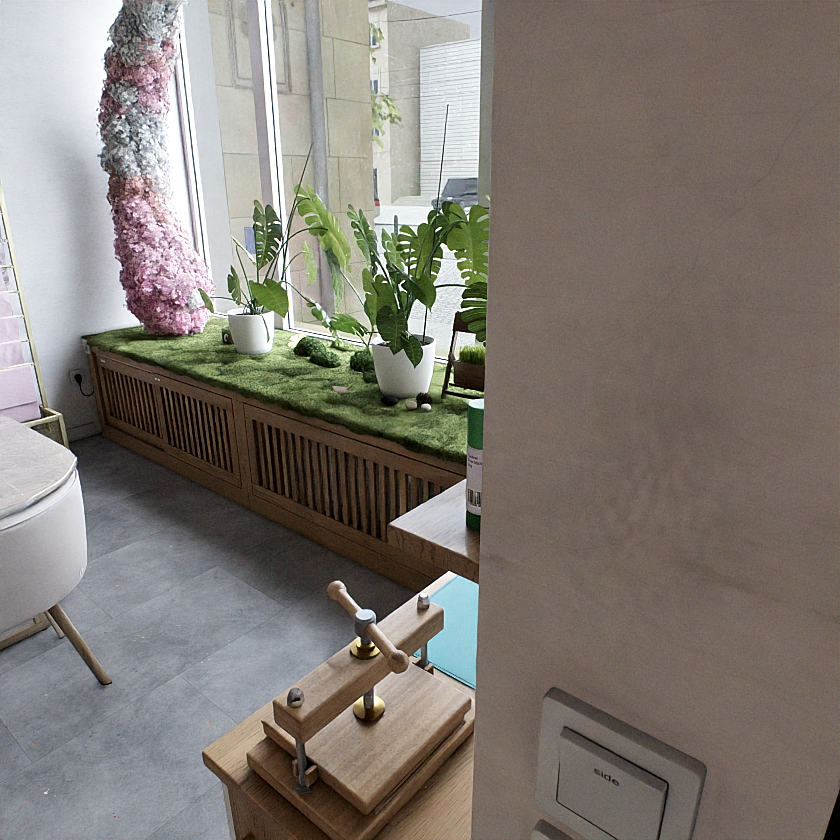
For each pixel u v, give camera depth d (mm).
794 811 269
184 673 2134
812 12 193
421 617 827
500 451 318
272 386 2932
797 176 207
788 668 254
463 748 816
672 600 279
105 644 2269
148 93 3493
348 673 732
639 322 255
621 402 269
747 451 242
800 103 201
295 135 4908
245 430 3032
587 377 276
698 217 230
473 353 2673
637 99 232
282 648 2250
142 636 2311
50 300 3812
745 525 250
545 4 244
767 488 241
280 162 3775
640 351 258
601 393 274
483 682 373
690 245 235
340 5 4964
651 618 288
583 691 326
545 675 340
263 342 3503
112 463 3760
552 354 284
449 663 960
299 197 3242
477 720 385
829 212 205
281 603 2494
